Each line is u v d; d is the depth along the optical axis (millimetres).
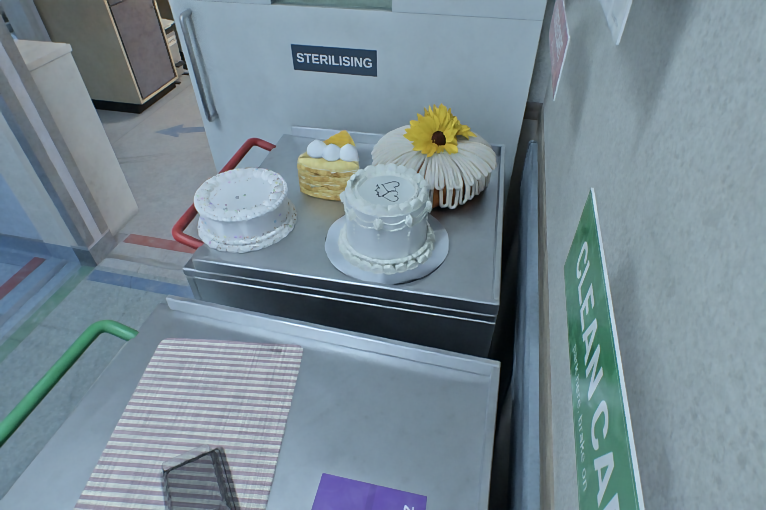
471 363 722
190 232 2514
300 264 924
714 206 280
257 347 776
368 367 747
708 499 240
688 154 326
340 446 653
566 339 603
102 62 3342
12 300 2166
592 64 707
